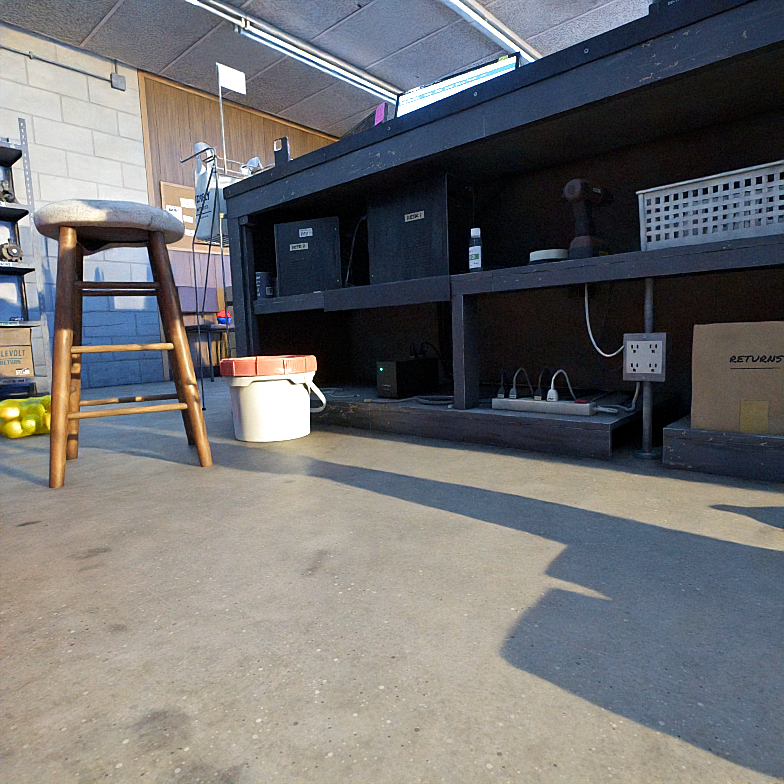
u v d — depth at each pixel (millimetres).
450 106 1478
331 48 4190
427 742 426
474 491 1091
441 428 1631
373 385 2504
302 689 496
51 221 1257
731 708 451
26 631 617
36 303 3911
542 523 897
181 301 4578
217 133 4930
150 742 437
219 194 2365
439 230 1740
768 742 413
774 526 845
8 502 1141
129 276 4398
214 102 4894
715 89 1392
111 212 1257
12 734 452
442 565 749
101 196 4209
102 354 4268
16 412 1983
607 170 1877
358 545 833
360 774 397
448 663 527
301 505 1043
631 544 797
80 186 4093
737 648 533
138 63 4304
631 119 1572
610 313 1923
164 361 4644
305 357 1731
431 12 3768
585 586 673
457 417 1586
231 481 1242
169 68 4403
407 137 1597
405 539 850
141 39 3961
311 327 2654
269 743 431
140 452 1617
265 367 1646
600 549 783
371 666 527
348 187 2174
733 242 1101
